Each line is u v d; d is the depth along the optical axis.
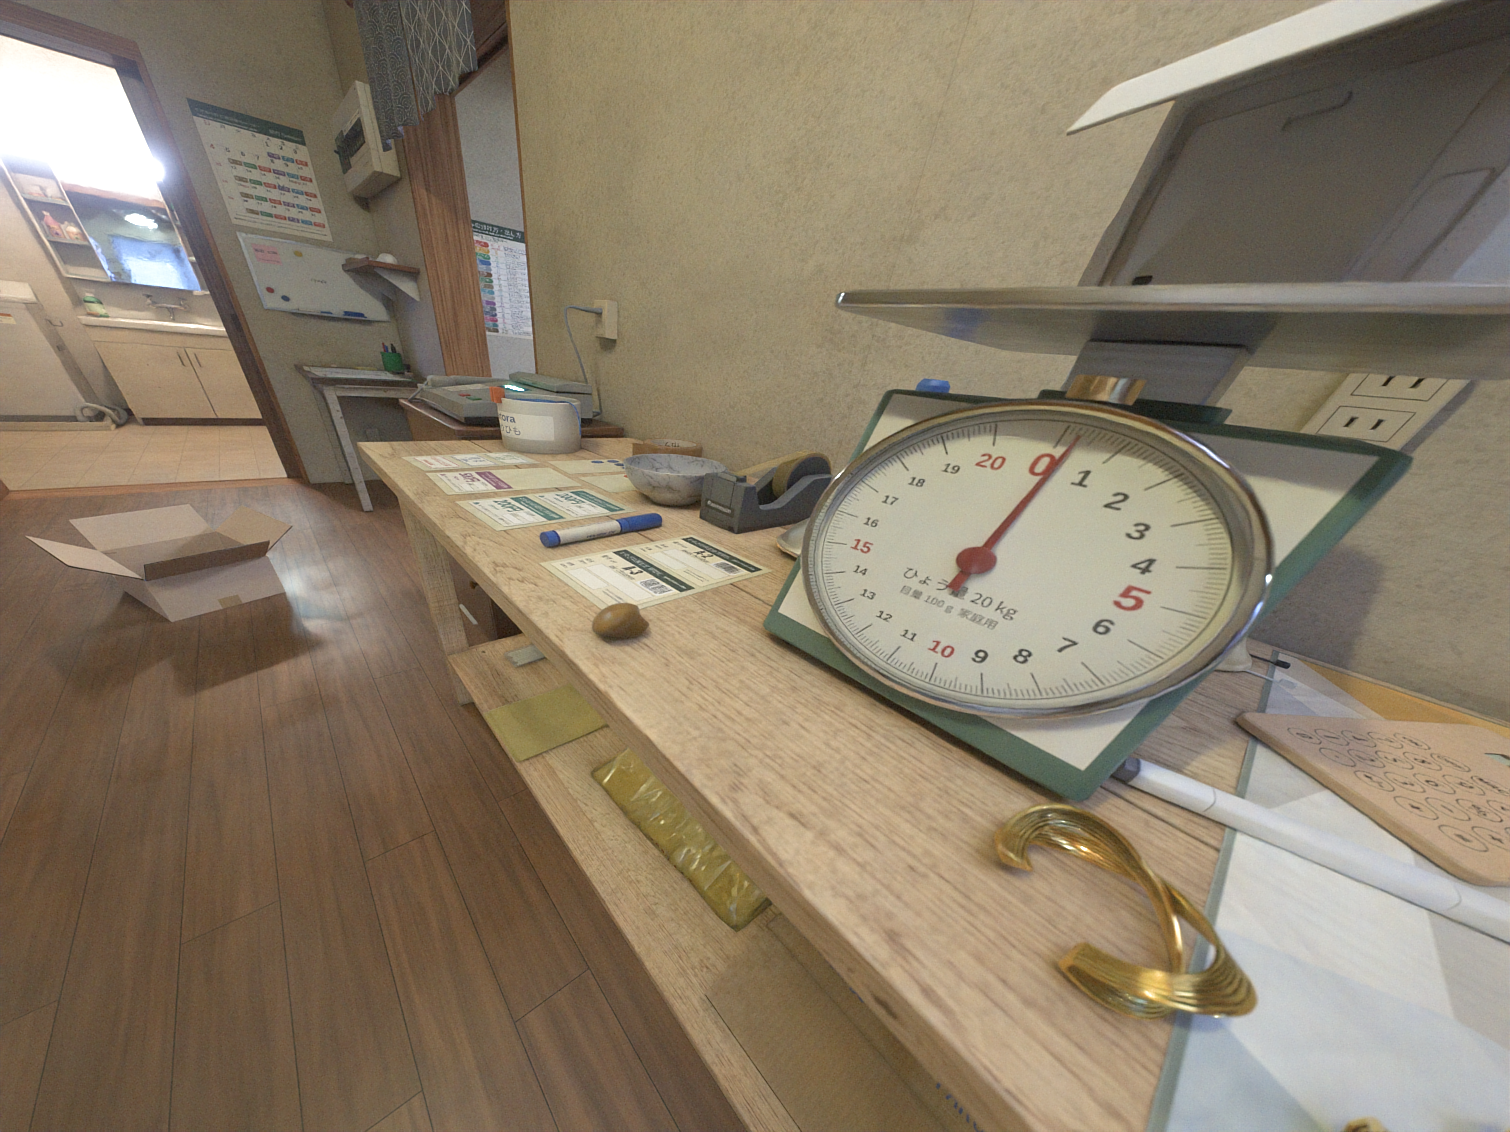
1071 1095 0.138
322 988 0.628
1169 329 0.202
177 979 0.622
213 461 2.676
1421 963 0.182
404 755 0.981
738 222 0.717
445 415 1.012
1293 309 0.143
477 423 0.926
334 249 2.086
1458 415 0.332
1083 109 0.419
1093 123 0.213
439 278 1.820
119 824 0.796
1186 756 0.278
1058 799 0.239
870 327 0.618
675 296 0.863
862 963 0.168
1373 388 0.338
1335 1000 0.167
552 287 1.166
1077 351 0.341
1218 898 0.198
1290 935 0.187
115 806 0.823
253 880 0.738
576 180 0.970
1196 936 0.183
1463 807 0.250
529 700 0.914
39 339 2.785
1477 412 0.327
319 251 2.064
